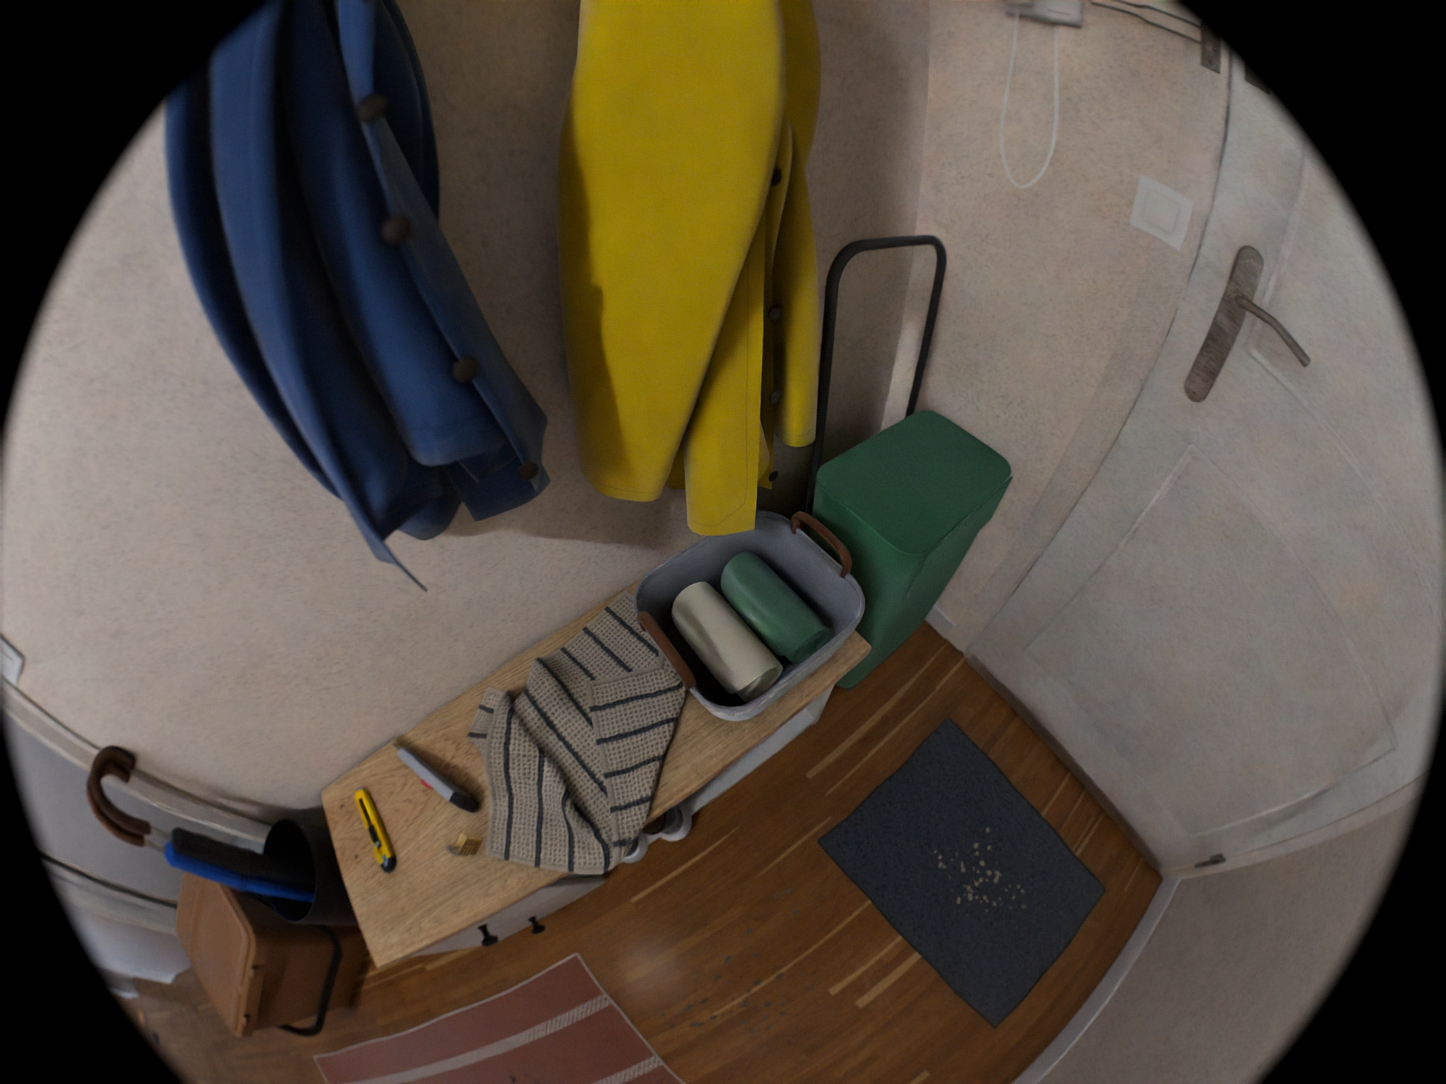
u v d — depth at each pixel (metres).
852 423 0.866
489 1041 0.579
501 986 0.679
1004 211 0.426
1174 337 0.318
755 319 0.360
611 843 0.515
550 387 0.445
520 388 0.338
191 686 0.282
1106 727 0.725
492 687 0.655
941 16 0.219
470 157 0.222
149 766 0.234
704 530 0.548
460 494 0.406
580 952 0.747
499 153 0.234
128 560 0.164
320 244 0.132
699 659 0.661
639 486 0.492
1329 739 0.192
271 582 0.332
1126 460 0.484
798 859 0.859
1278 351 0.179
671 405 0.399
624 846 0.505
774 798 0.944
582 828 0.504
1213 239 0.183
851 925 0.759
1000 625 0.920
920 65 0.309
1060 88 0.206
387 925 0.421
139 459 0.144
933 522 0.591
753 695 0.602
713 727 0.606
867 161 0.428
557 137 0.251
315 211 0.115
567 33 0.166
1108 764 0.747
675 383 0.380
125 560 0.161
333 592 0.403
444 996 0.638
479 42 0.136
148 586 0.196
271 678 0.384
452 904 0.456
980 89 0.294
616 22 0.129
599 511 0.618
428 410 0.236
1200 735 0.488
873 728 1.017
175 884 0.382
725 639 0.592
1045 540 0.716
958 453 0.674
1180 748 0.541
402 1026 0.556
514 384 0.322
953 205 0.485
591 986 0.696
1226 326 0.234
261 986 0.296
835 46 0.263
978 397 0.690
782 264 0.364
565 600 0.693
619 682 0.643
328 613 0.412
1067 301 0.440
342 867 0.464
